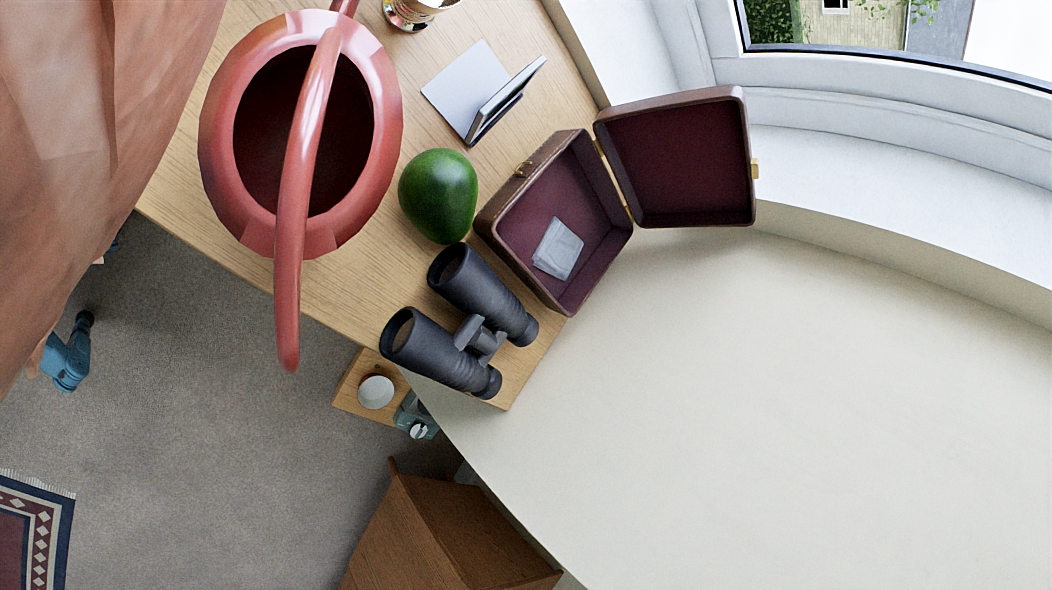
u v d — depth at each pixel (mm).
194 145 119
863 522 230
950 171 260
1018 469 168
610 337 447
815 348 322
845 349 306
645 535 315
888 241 288
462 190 247
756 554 261
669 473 335
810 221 346
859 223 298
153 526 459
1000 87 166
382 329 287
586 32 296
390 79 137
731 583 258
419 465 1267
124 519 383
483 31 239
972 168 246
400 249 275
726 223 395
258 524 760
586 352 453
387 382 952
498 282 323
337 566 1054
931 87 227
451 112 255
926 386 249
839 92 316
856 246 327
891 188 292
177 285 471
